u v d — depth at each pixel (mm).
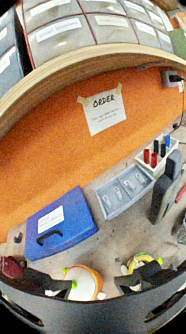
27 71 107
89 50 102
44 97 199
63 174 348
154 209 152
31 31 54
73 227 219
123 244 184
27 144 259
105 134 358
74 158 344
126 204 238
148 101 379
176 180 119
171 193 121
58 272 159
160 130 478
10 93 81
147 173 280
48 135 281
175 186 122
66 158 332
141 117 394
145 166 304
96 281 97
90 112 307
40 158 294
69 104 274
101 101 307
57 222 242
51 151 302
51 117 266
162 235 156
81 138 328
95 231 224
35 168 297
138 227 199
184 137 339
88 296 74
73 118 295
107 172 391
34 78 91
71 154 334
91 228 211
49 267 170
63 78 148
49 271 160
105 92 300
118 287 63
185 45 165
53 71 98
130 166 333
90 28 89
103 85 289
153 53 132
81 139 330
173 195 123
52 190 352
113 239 202
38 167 300
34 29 55
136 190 276
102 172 414
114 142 385
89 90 280
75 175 369
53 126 278
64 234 209
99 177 387
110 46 108
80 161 357
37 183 317
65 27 75
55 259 190
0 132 140
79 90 269
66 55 95
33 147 272
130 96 339
